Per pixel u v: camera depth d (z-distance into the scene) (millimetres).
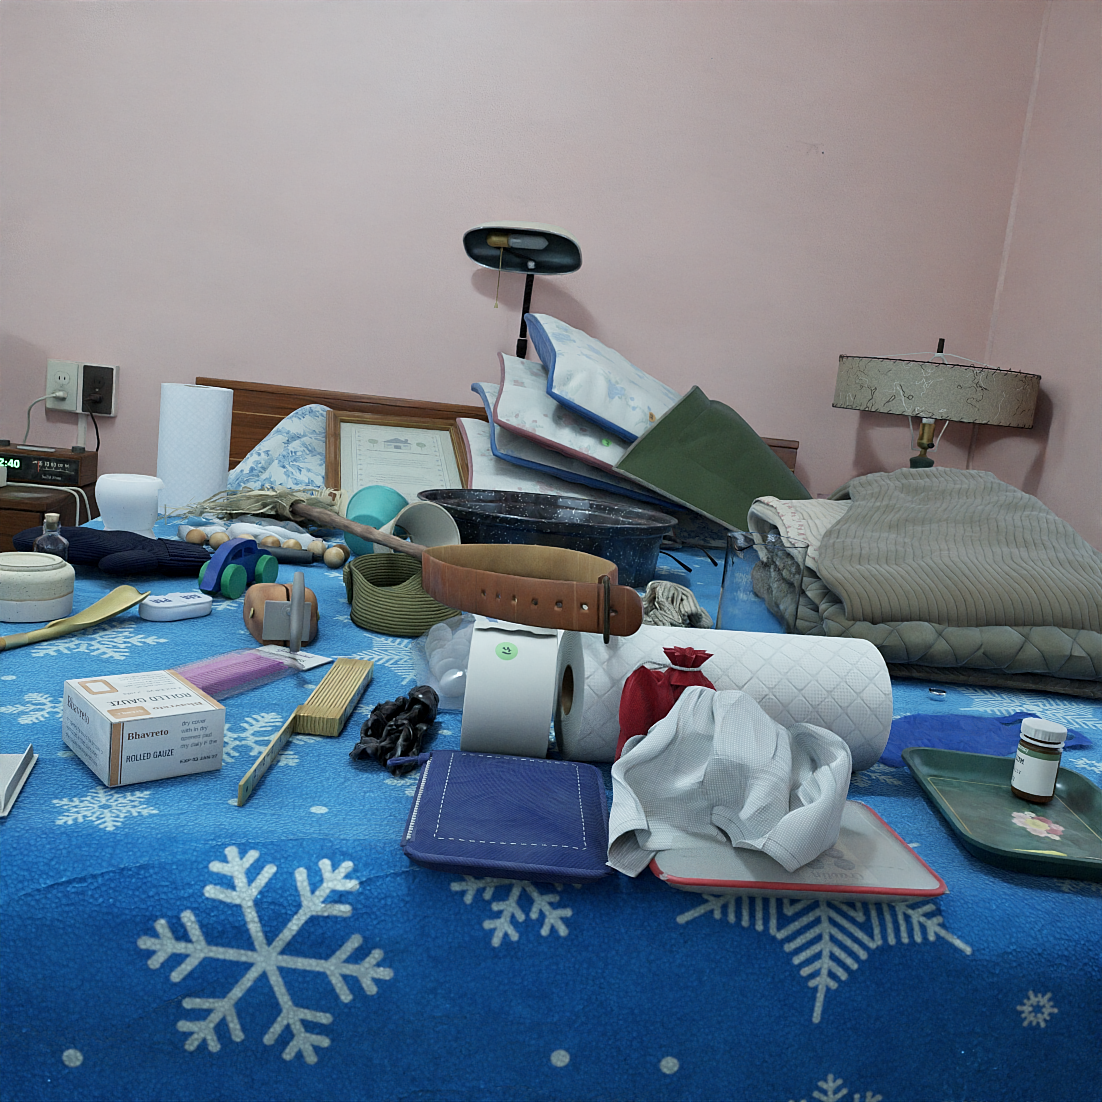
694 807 764
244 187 2606
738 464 2121
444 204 2651
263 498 1789
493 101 2620
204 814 764
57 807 751
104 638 1153
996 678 1352
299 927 703
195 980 697
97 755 800
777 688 928
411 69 2593
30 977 689
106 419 2670
